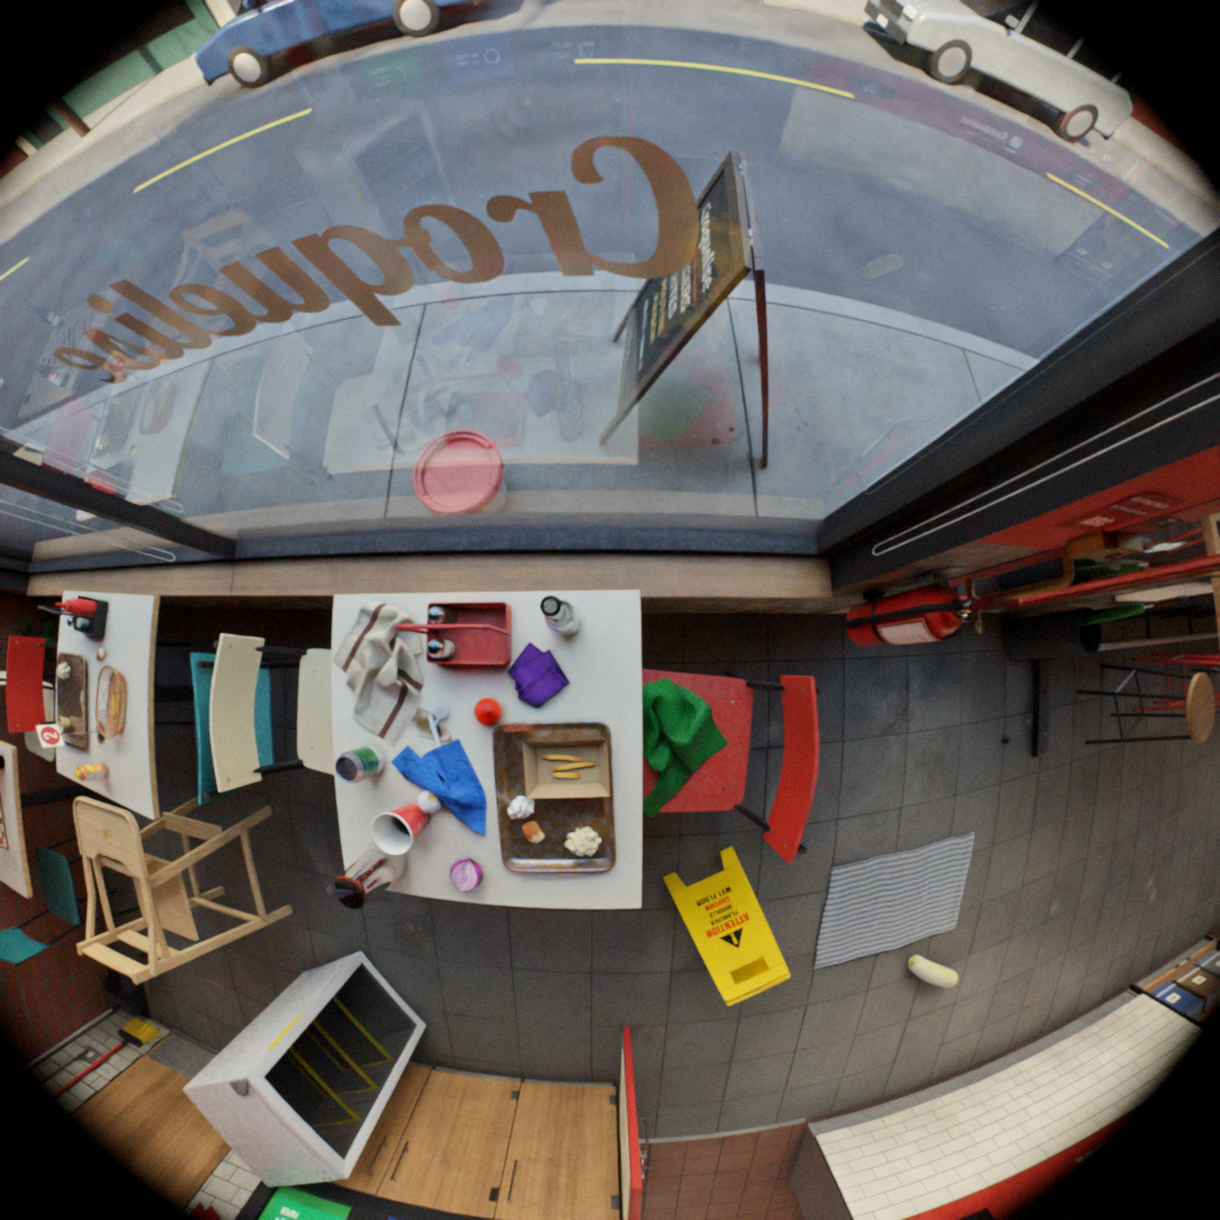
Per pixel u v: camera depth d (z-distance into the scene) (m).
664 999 1.467
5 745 0.893
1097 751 1.554
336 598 0.960
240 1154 0.584
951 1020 1.365
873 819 1.567
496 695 0.930
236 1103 0.627
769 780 1.602
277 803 1.592
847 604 1.414
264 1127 0.616
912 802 1.570
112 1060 0.972
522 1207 0.713
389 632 0.900
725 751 1.183
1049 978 1.354
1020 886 1.471
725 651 1.671
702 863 1.561
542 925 1.528
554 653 0.940
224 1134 0.597
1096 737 1.566
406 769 0.891
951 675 1.641
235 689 0.951
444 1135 0.983
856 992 1.436
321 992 1.143
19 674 0.926
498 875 0.875
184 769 1.604
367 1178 0.719
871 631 1.049
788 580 1.122
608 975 1.491
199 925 1.479
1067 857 1.474
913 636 0.888
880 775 1.592
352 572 1.136
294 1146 0.608
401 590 1.128
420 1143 0.921
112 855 0.850
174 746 1.620
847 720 1.627
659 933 1.519
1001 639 1.658
